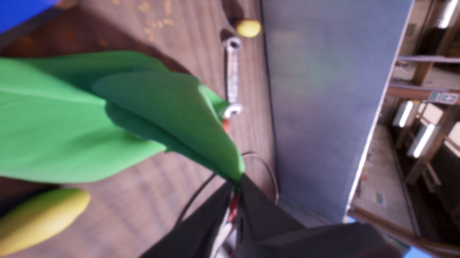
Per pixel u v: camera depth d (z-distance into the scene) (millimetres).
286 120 492
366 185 3268
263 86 439
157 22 191
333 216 602
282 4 332
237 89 344
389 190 3155
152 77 134
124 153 155
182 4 213
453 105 2319
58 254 154
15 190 127
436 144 2677
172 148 93
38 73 116
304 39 342
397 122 5440
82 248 169
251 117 414
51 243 149
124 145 156
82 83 135
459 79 1846
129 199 200
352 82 330
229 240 350
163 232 250
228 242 350
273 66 421
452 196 2827
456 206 2638
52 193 132
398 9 242
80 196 140
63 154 127
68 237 158
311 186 587
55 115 129
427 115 3908
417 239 2341
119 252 201
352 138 394
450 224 2569
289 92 433
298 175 599
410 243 2315
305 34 336
